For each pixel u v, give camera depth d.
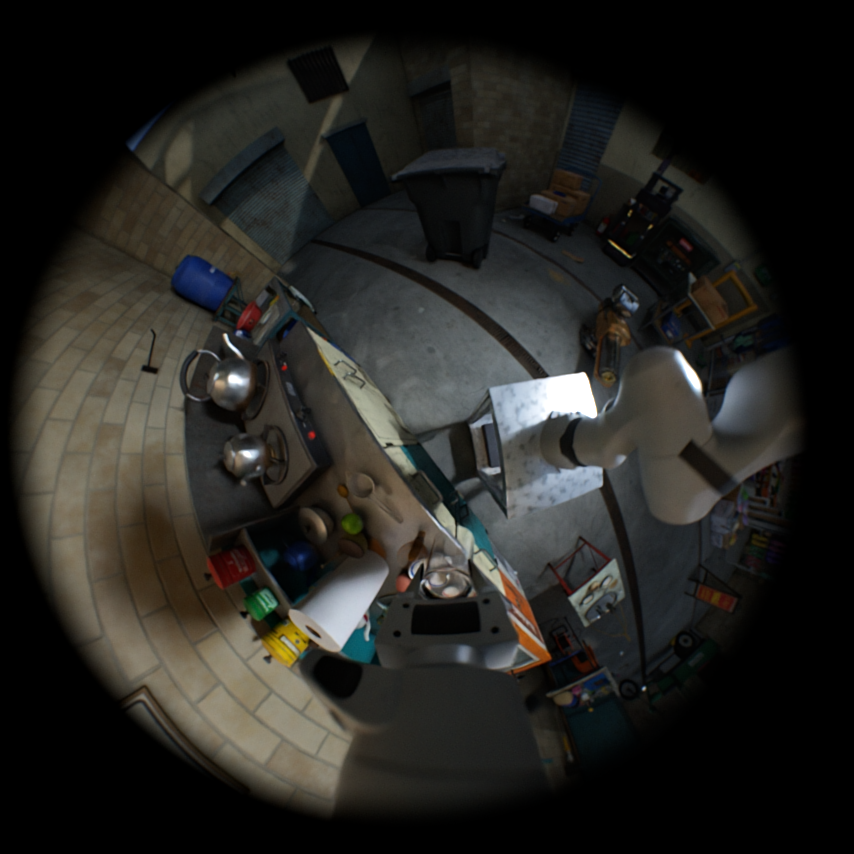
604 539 0.726
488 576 0.376
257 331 0.775
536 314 1.081
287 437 0.414
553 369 1.037
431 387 1.287
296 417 0.428
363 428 0.448
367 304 1.523
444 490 0.724
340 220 2.259
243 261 0.635
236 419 0.602
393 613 0.092
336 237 2.051
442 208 0.646
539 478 0.387
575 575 0.763
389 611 0.094
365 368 1.444
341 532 0.446
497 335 1.179
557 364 1.026
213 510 0.299
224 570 0.168
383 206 1.897
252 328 0.853
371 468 0.434
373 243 1.684
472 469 1.168
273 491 0.425
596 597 0.371
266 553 0.379
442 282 1.332
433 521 0.385
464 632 0.061
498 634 0.052
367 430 0.447
